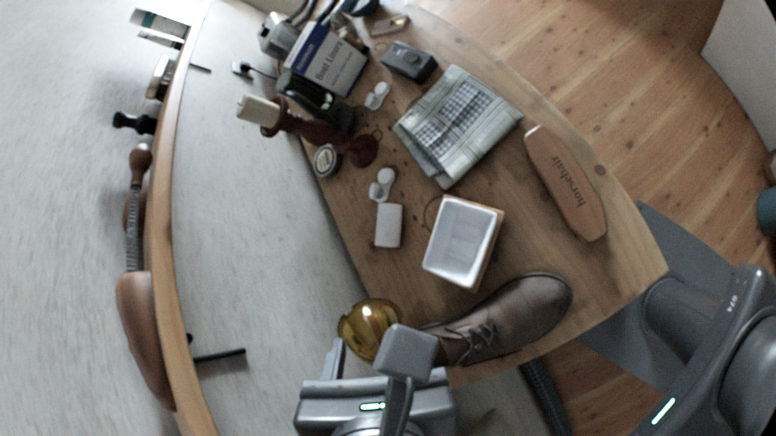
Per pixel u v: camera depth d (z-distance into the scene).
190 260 0.300
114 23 0.331
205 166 0.412
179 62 0.260
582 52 0.797
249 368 0.272
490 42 1.083
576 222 0.264
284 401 0.273
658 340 0.394
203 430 0.092
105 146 0.252
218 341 0.265
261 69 0.831
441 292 0.413
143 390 0.155
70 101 0.200
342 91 0.569
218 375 0.236
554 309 0.273
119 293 0.121
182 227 0.316
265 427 0.230
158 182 0.165
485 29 1.098
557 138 0.282
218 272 0.325
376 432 0.111
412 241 0.456
